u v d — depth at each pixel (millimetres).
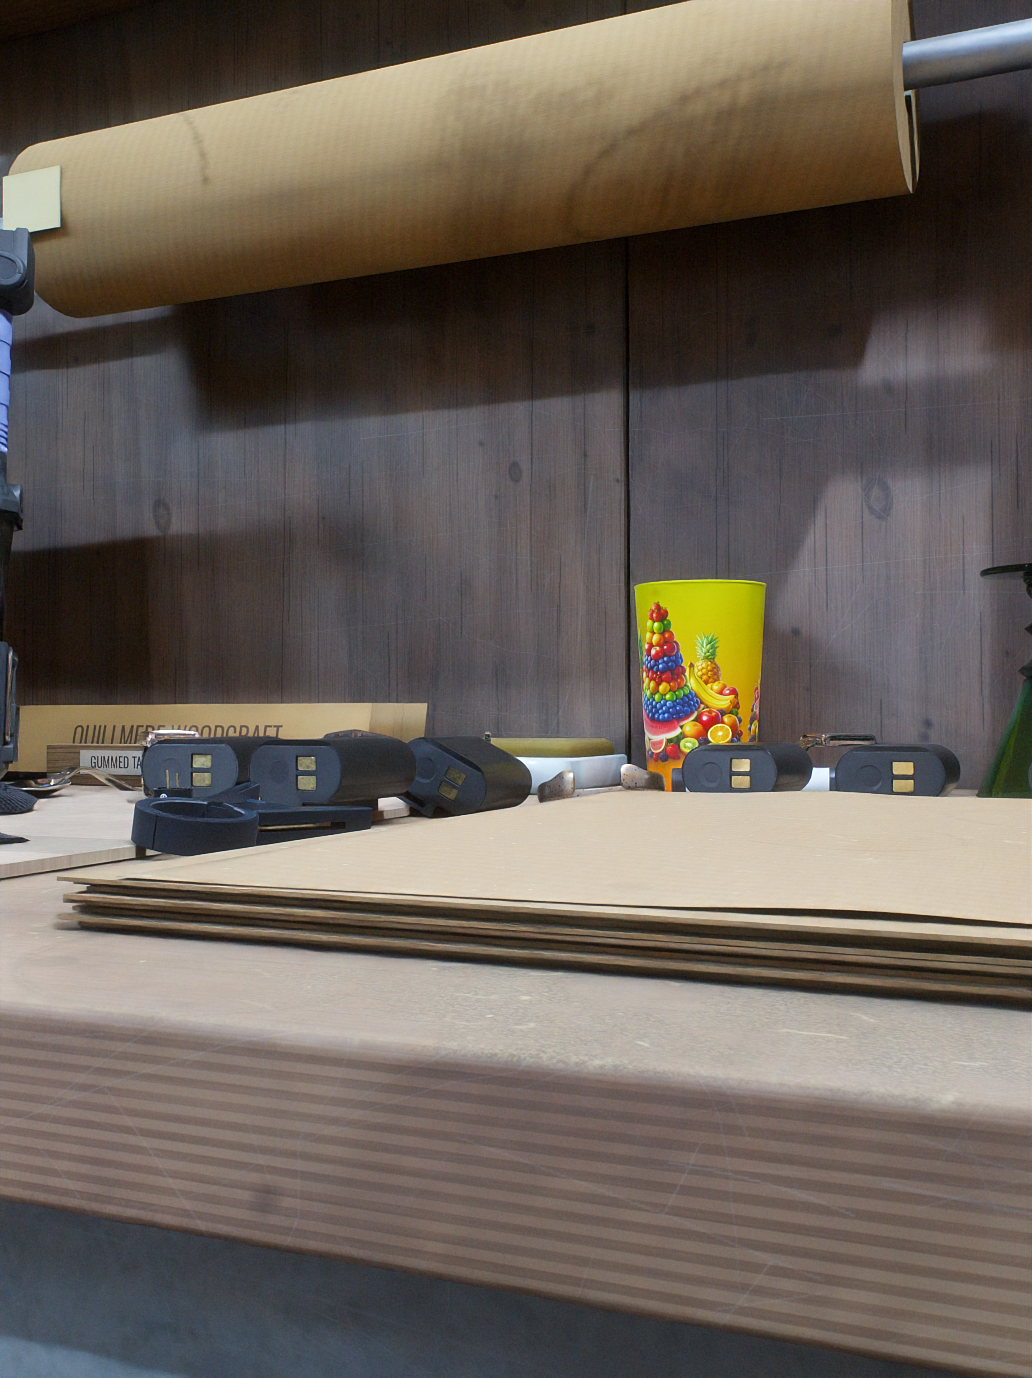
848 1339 177
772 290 892
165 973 256
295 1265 259
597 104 771
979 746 835
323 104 848
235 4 1066
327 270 902
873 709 861
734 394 900
